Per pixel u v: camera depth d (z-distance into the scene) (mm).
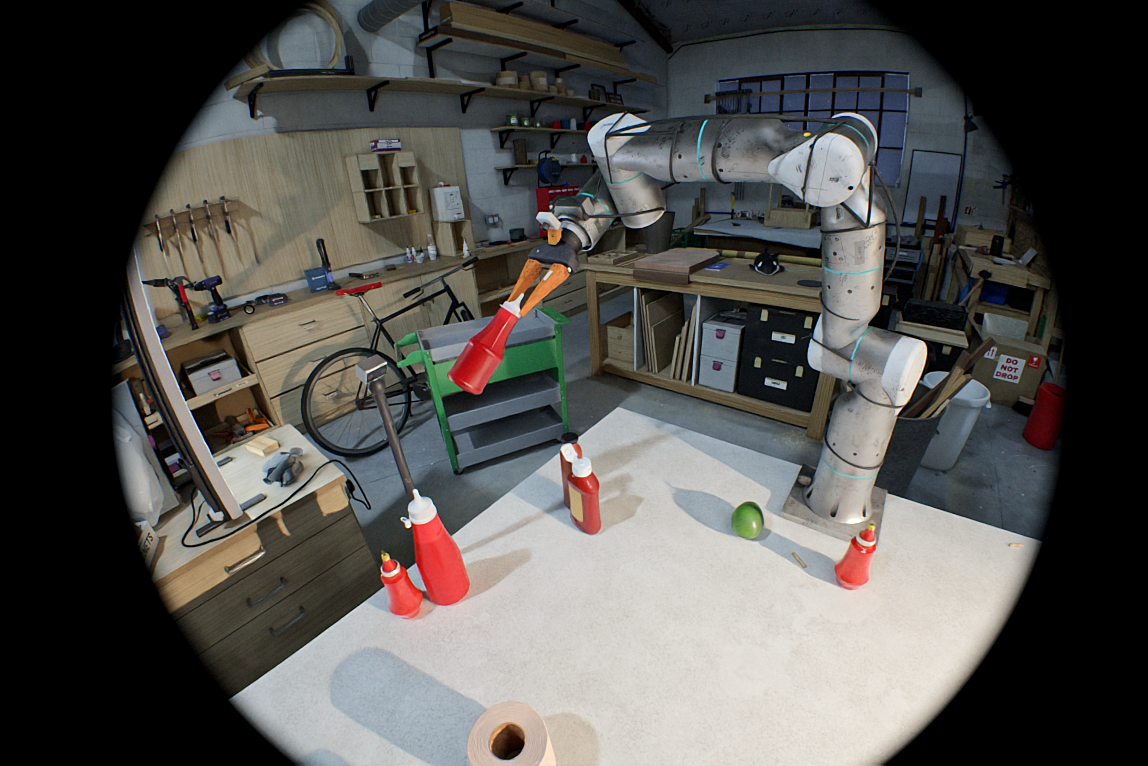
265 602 1113
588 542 906
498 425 2628
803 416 2474
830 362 805
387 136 3066
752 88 5338
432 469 2378
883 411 756
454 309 2895
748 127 588
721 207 6221
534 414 2727
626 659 671
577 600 779
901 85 4261
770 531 901
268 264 2658
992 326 2753
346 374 2880
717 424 2648
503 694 625
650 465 1133
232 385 2299
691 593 778
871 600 723
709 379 2815
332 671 650
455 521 2002
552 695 622
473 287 3579
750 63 5131
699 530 919
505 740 523
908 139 4423
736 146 603
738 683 619
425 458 2476
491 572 845
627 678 642
